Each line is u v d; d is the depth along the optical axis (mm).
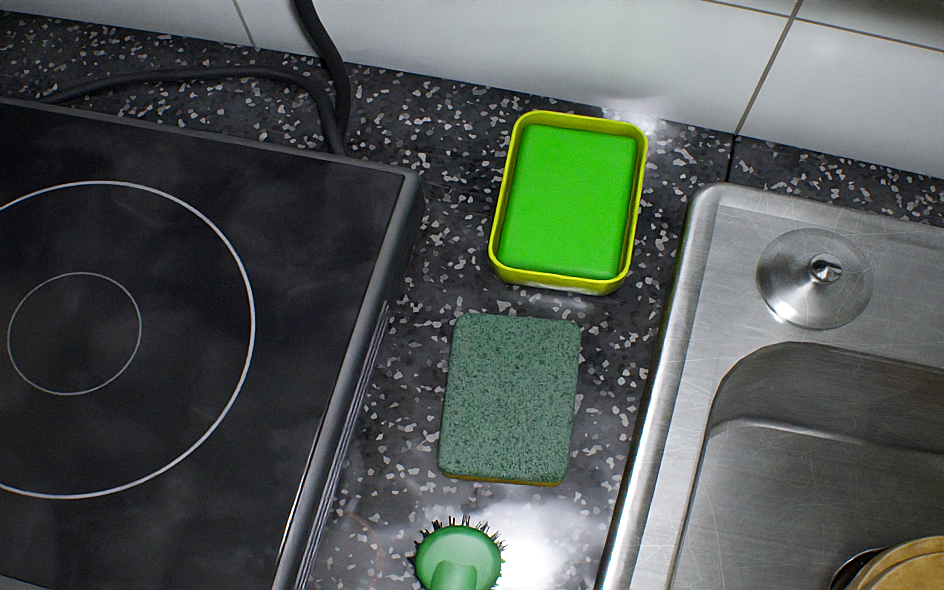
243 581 468
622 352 573
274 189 536
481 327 545
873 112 554
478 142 617
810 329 572
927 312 576
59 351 506
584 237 570
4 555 471
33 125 551
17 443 490
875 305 578
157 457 488
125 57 641
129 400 498
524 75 607
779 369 616
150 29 645
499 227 590
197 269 521
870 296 575
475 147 616
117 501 481
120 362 505
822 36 495
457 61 608
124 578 468
